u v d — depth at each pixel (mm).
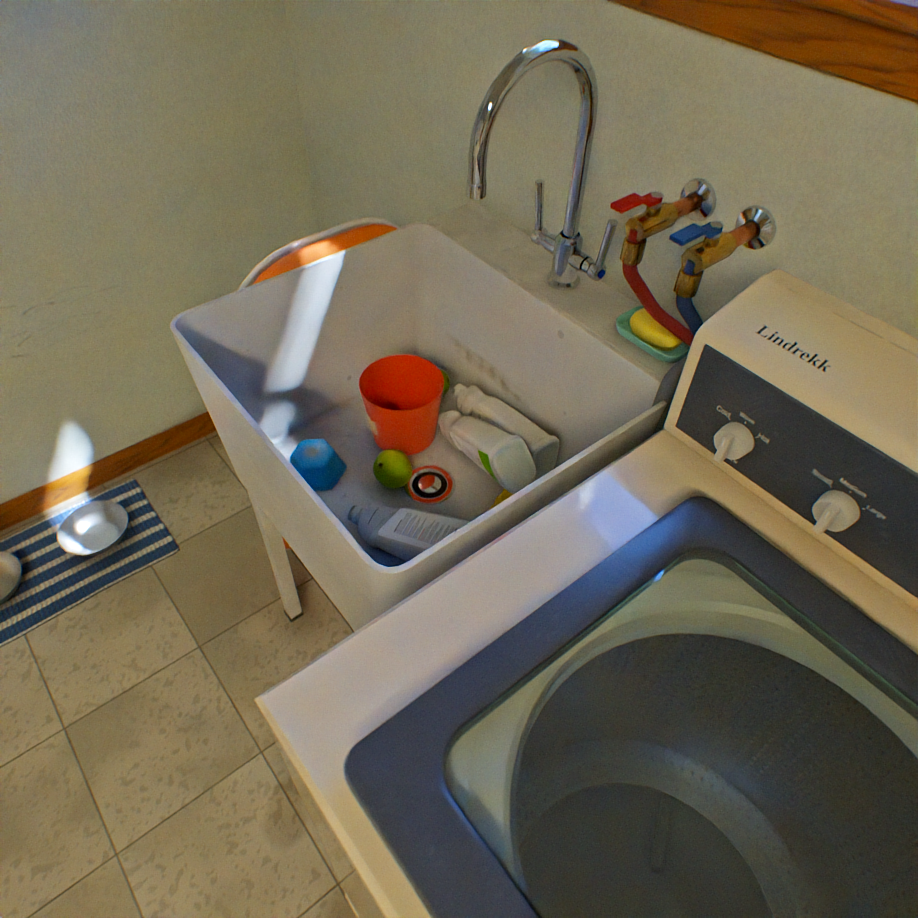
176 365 1905
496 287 1160
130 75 1432
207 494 1950
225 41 1504
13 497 1838
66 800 1422
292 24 1547
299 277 1145
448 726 584
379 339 1333
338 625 1684
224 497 1944
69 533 1819
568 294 1098
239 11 1487
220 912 1297
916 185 728
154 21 1403
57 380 1720
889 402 654
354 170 1622
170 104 1510
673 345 986
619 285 1121
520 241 1201
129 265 1661
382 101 1408
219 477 1992
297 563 1801
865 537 693
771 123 815
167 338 1839
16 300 1552
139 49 1415
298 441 1307
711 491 788
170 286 1757
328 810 565
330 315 1228
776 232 870
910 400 651
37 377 1685
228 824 1393
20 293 1548
